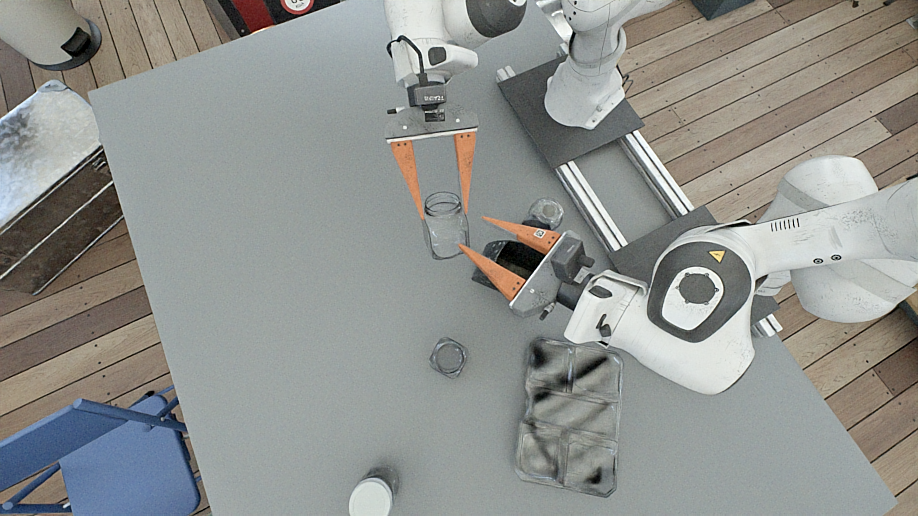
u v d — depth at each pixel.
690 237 0.424
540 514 0.782
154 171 0.974
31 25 1.797
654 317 0.422
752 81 2.108
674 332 0.413
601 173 1.011
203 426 0.809
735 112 2.045
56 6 1.858
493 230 0.956
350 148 1.010
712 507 0.795
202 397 0.826
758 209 1.885
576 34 0.790
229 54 1.084
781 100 2.077
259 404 0.825
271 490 0.780
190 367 0.842
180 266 0.906
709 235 0.420
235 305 0.884
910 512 1.522
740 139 1.998
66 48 1.938
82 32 1.969
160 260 0.908
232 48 1.090
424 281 0.913
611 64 0.816
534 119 0.998
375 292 0.902
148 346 1.614
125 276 1.696
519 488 0.794
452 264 0.928
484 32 0.566
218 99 1.040
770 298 0.880
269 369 0.846
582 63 0.824
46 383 1.561
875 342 1.713
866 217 0.377
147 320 1.644
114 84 1.044
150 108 1.026
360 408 0.829
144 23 2.094
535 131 0.988
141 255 0.911
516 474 0.802
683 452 0.823
